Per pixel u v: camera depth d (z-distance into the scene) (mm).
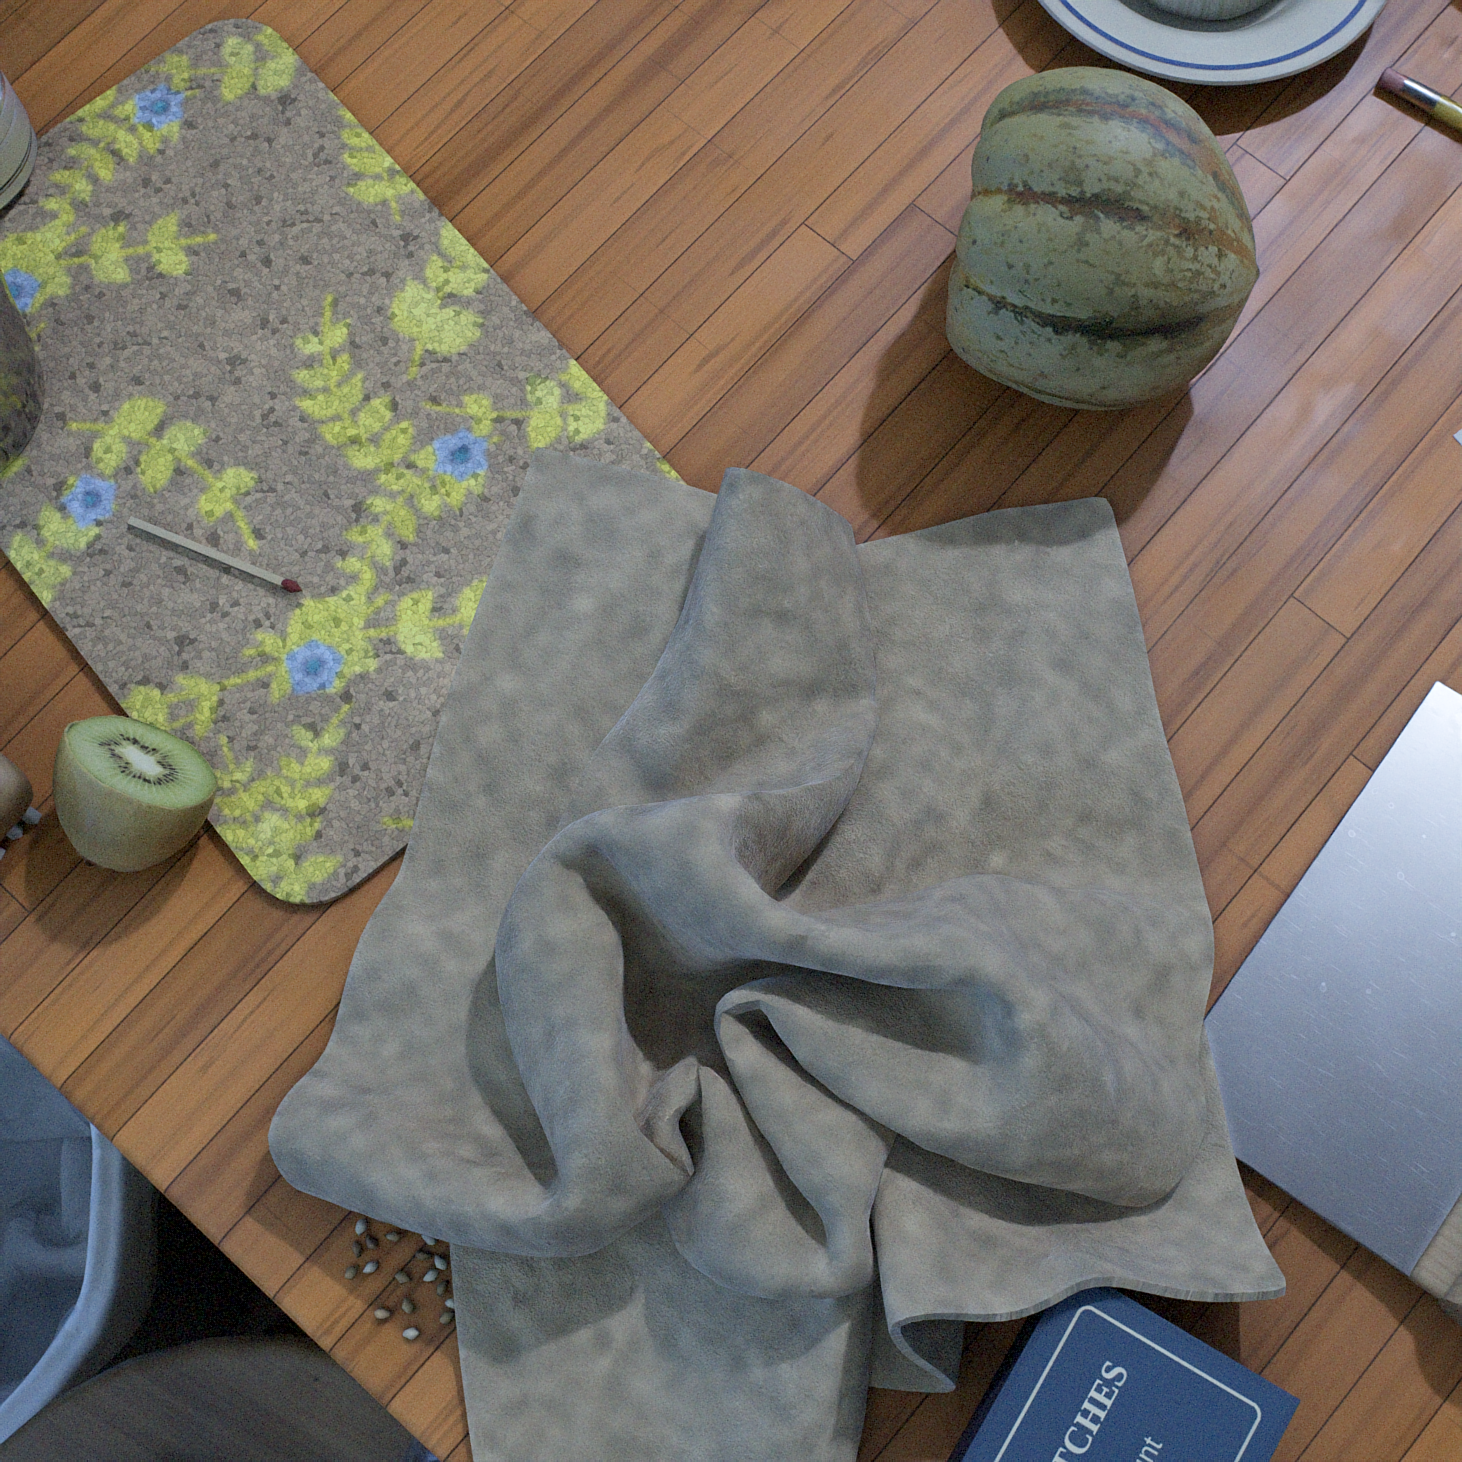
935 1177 532
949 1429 540
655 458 620
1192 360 577
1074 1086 518
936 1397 543
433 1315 550
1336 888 580
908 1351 511
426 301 637
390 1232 556
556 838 537
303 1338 883
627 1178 512
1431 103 654
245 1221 557
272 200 648
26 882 586
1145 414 628
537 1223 513
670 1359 542
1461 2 673
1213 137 572
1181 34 653
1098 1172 531
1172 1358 510
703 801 528
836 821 581
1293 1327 547
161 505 617
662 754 578
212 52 665
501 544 609
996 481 621
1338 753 595
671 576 600
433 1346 547
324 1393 863
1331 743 596
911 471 623
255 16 674
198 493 618
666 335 637
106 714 601
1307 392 630
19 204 649
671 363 634
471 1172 527
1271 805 591
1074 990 546
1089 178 550
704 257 645
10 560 612
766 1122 519
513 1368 541
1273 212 649
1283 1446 538
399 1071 561
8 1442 859
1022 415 628
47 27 674
